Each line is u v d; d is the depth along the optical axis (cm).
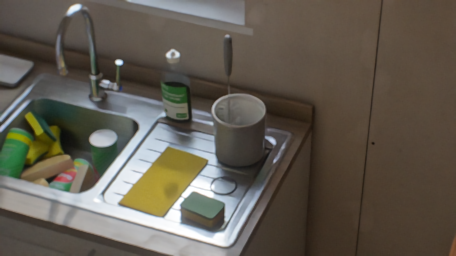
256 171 237.7
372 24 232.3
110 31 261.9
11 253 236.4
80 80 266.0
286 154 242.6
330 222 275.6
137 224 221.0
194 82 258.7
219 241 216.9
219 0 255.1
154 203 226.0
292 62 247.1
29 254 234.1
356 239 276.0
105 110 254.9
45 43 272.7
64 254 229.3
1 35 273.9
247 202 227.6
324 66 244.4
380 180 260.0
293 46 244.0
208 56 255.3
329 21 236.0
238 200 229.1
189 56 257.5
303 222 272.5
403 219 265.4
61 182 244.7
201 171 237.2
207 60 256.2
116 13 257.5
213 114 233.6
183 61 259.3
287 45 244.5
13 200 226.5
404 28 229.9
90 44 248.0
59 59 233.9
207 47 253.7
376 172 258.9
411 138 248.3
